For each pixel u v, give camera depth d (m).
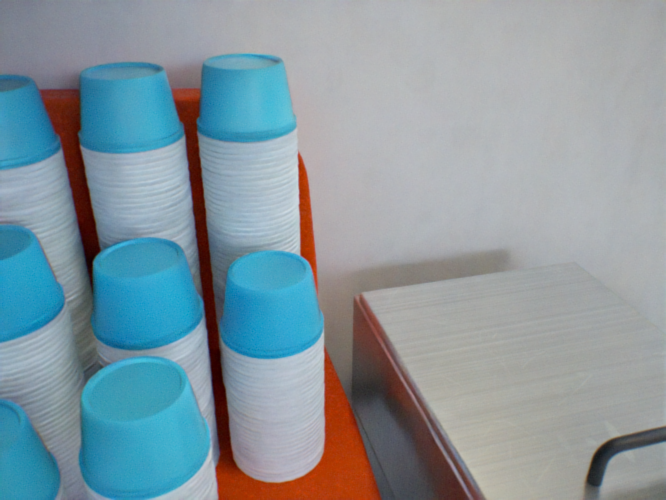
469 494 0.434
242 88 0.466
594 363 0.537
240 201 0.501
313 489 0.511
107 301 0.427
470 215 0.743
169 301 0.434
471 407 0.489
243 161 0.485
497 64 0.664
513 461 0.441
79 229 0.575
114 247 0.459
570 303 0.619
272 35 0.588
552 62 0.680
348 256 0.723
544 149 0.729
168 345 0.442
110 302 0.427
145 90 0.462
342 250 0.717
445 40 0.636
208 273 0.631
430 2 0.614
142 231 0.499
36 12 0.528
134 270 0.433
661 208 0.820
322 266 0.720
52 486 0.385
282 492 0.508
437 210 0.727
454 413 0.483
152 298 0.426
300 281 0.451
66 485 0.477
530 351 0.551
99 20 0.543
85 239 0.581
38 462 0.374
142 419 0.354
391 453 0.596
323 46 0.606
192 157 0.572
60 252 0.500
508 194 0.744
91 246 0.585
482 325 0.586
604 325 0.586
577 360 0.540
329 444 0.554
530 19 0.650
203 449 0.394
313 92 0.624
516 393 0.503
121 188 0.482
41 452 0.381
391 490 0.615
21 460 0.360
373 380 0.625
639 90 0.727
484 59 0.657
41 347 0.424
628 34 0.690
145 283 0.422
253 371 0.463
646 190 0.799
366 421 0.670
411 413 0.526
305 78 0.615
